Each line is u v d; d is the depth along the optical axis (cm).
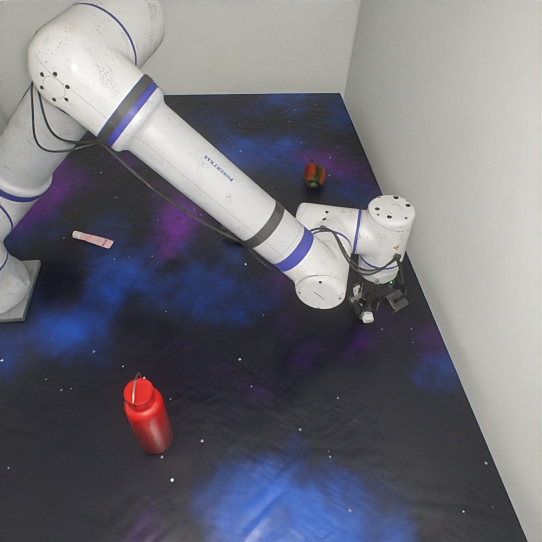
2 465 93.8
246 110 189.6
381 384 109.4
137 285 126.2
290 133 179.5
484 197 110.4
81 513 88.5
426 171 140.5
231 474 94.4
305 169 155.3
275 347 115.0
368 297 113.8
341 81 220.6
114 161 163.0
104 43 66.8
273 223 81.4
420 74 141.4
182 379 108.1
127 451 96.6
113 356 111.4
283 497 92.0
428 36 135.0
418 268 149.6
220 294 125.4
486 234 110.3
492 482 95.5
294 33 201.3
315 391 107.5
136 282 126.9
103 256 132.8
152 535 86.6
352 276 131.6
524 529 101.3
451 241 127.3
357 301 111.8
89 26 66.0
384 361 113.6
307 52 208.3
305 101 196.4
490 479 95.9
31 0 176.5
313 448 98.7
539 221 91.7
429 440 100.9
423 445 100.1
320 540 87.2
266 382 108.5
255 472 94.9
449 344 131.3
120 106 67.4
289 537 87.3
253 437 99.7
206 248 136.6
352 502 91.9
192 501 90.8
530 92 92.6
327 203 152.5
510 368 103.5
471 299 118.4
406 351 115.8
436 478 95.6
